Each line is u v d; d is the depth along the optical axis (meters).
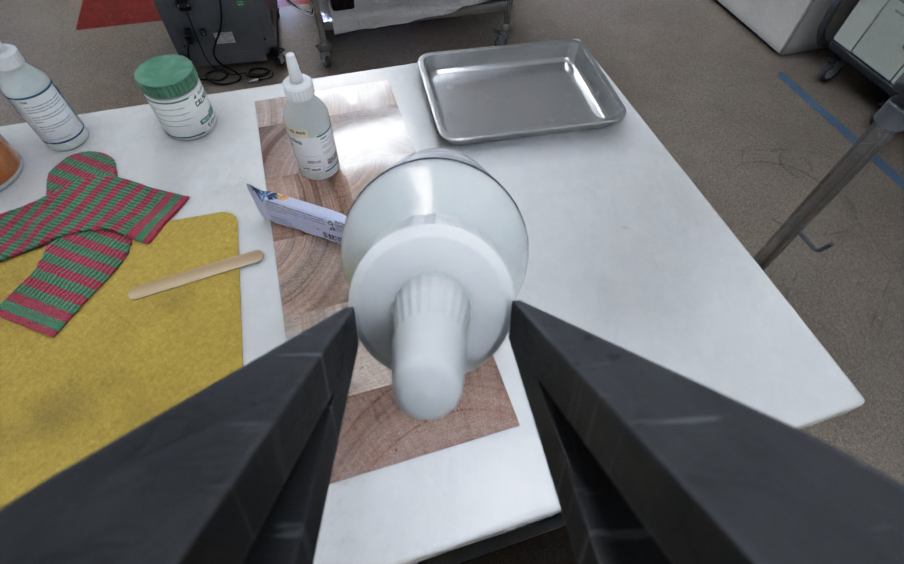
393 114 0.739
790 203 1.763
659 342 0.537
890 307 1.526
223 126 0.715
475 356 0.102
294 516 0.070
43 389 0.486
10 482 0.438
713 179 1.821
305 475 0.074
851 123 2.027
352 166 0.675
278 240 0.600
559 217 0.635
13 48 0.585
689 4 2.536
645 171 0.687
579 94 0.779
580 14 2.451
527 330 0.090
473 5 2.064
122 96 1.997
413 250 0.095
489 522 0.433
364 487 0.446
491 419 0.483
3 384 0.488
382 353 0.101
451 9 2.042
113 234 0.591
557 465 0.080
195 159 0.676
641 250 0.608
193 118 0.673
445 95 0.768
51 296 0.541
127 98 1.991
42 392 0.485
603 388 0.063
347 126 0.721
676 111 2.040
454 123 0.731
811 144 1.947
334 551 0.417
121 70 2.093
